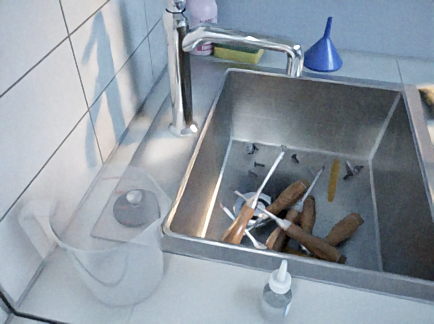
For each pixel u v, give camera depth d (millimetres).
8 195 367
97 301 412
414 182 579
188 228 583
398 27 789
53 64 405
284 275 356
